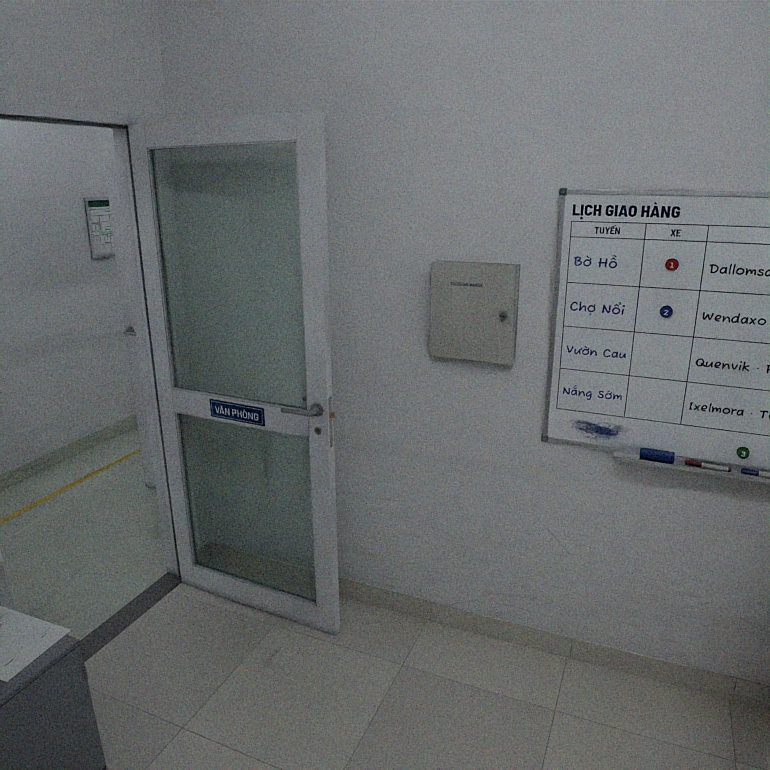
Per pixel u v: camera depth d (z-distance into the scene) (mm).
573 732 2133
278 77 2292
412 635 2619
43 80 2006
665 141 1854
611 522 2259
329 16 2152
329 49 2186
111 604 2810
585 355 2118
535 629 2505
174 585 2950
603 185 1958
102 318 4481
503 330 2146
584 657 2451
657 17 1771
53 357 4136
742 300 1879
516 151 2034
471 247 2184
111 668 2429
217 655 2505
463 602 2618
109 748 2070
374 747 2085
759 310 1868
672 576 2222
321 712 2229
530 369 2222
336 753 2062
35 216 3885
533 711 2225
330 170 2314
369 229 2318
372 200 2281
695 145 1825
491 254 2163
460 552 2554
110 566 3095
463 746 2086
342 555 2810
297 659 2486
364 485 2652
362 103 2194
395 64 2110
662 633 2298
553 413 2220
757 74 1713
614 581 2318
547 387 2199
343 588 2853
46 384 4109
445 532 2556
